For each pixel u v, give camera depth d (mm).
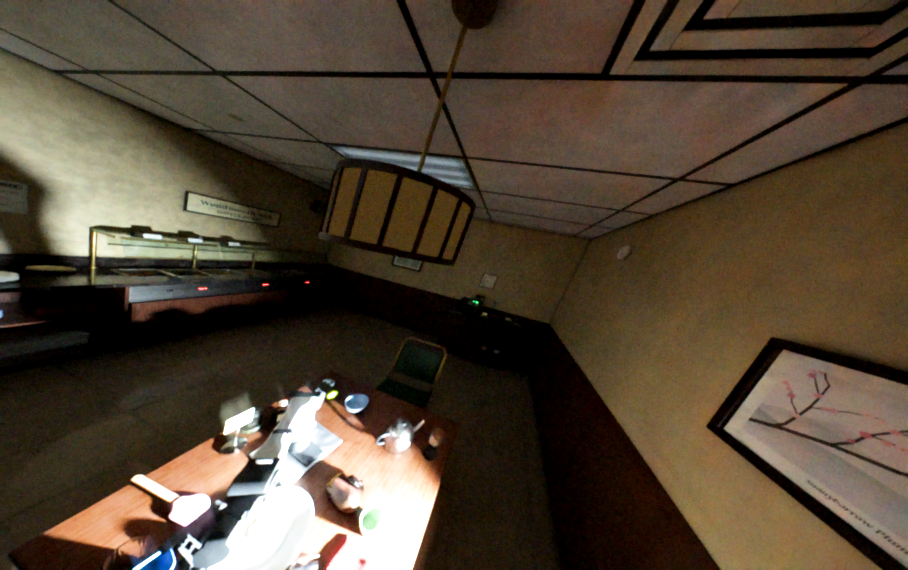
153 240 1871
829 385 530
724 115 703
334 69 878
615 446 1084
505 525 1214
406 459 893
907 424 421
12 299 1613
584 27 547
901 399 437
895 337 479
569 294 2874
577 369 1788
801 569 470
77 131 1600
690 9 469
